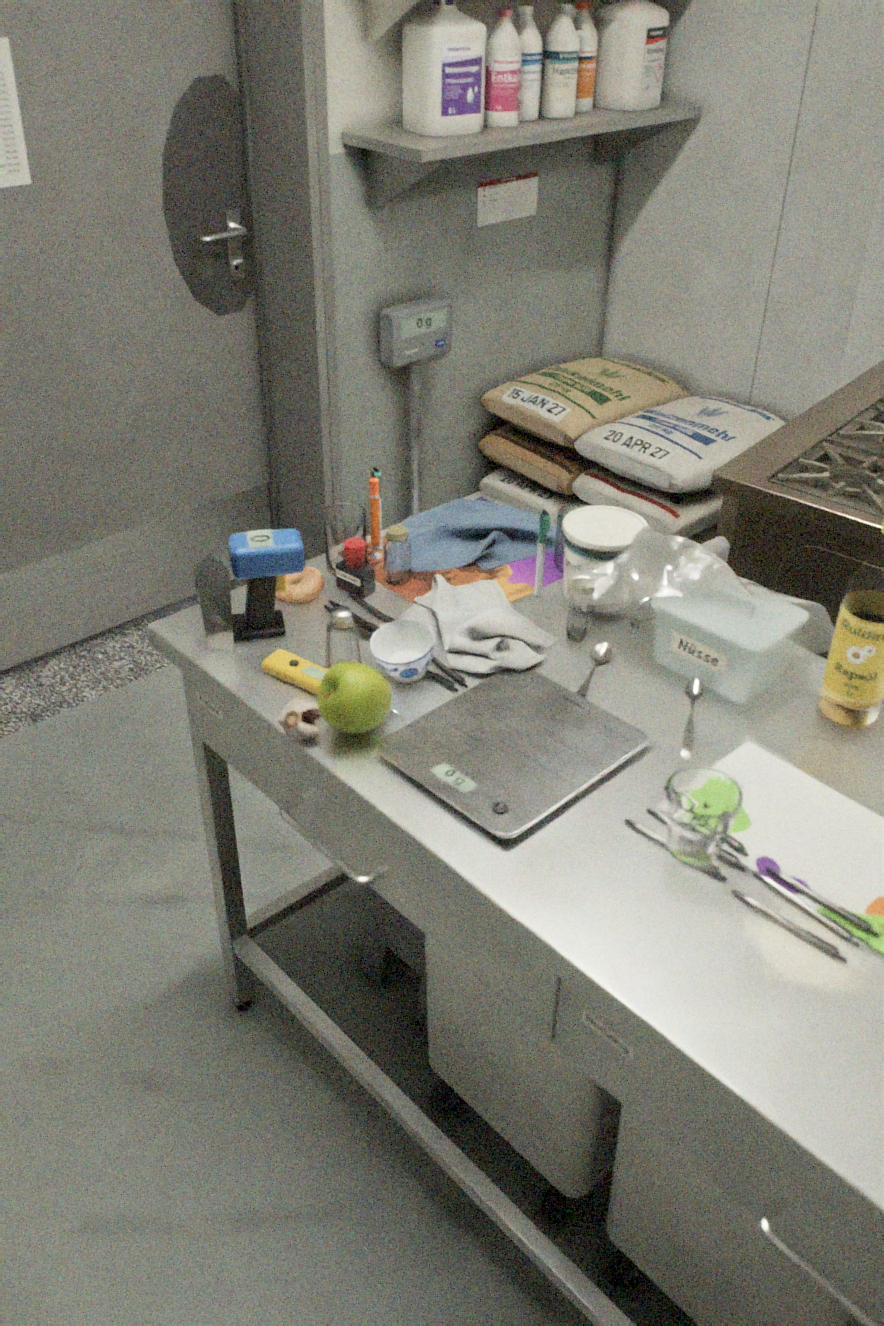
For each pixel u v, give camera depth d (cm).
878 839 134.5
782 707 156.4
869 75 283.4
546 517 171.5
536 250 341.8
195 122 279.0
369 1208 187.9
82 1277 177.8
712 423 324.1
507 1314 174.2
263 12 266.7
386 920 217.9
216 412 320.4
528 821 134.2
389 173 282.9
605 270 366.9
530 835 134.8
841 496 222.1
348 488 332.2
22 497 291.5
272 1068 209.9
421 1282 178.0
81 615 319.2
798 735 151.3
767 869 129.5
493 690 155.7
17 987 224.2
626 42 297.8
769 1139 105.4
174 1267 179.4
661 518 312.3
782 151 308.3
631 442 314.7
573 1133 168.0
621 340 375.0
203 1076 208.2
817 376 326.2
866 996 115.9
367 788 141.4
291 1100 204.4
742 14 301.9
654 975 117.8
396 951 218.2
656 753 147.8
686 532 313.8
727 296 338.5
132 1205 187.7
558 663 164.4
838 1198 101.1
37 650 314.4
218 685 160.3
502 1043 173.4
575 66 290.6
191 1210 187.2
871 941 121.5
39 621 310.8
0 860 253.0
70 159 262.5
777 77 301.4
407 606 176.6
